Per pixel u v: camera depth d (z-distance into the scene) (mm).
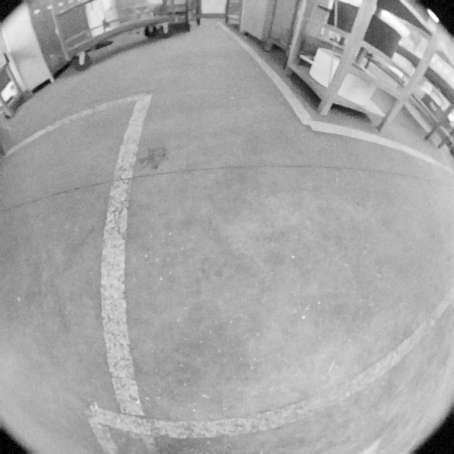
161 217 473
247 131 614
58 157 560
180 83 761
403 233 492
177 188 509
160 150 552
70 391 252
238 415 285
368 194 544
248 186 521
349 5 203
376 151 658
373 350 339
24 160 569
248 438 249
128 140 583
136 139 585
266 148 585
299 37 580
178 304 394
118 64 983
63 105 755
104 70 952
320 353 351
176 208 485
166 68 862
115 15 2067
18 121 794
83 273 402
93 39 801
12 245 401
